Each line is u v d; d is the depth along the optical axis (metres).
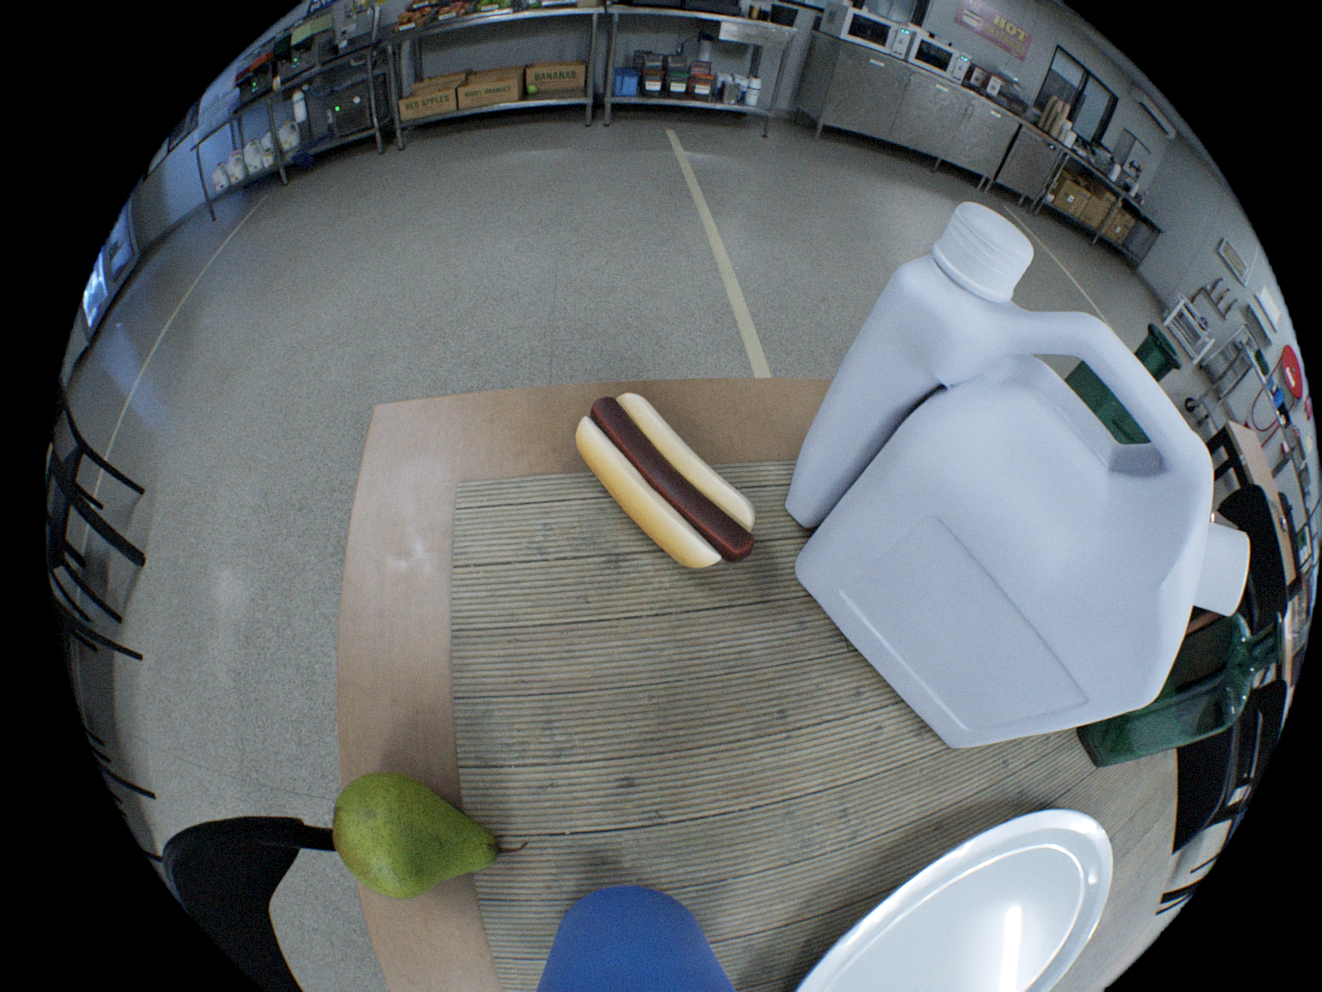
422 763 0.246
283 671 0.848
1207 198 1.647
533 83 2.185
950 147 2.627
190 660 0.776
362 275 1.501
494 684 0.275
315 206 1.807
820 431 0.273
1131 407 0.128
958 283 0.164
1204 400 1.917
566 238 1.686
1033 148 2.432
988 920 0.212
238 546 0.957
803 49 2.335
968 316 0.164
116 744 0.493
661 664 0.296
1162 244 2.918
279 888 0.573
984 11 1.553
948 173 3.071
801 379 0.430
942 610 0.216
